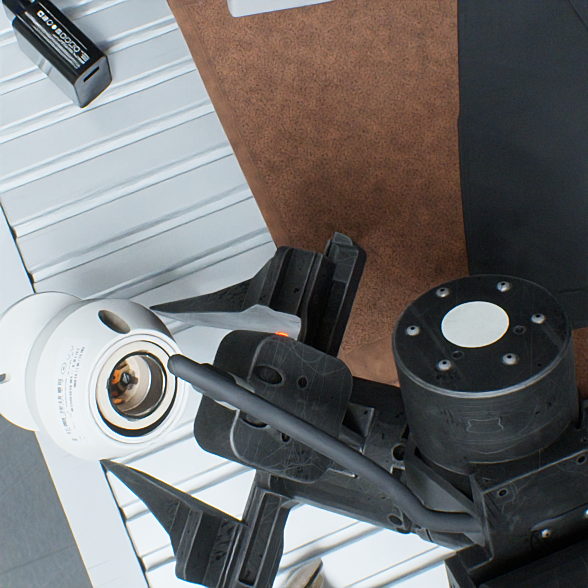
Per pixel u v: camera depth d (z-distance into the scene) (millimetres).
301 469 456
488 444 432
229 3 826
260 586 527
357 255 553
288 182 809
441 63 833
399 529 505
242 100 823
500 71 830
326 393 463
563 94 826
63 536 1627
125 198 808
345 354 781
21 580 1612
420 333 447
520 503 437
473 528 448
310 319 540
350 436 481
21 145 816
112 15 841
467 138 817
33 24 785
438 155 816
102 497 762
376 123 821
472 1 842
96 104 837
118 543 756
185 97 827
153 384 576
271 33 836
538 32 837
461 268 797
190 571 516
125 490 761
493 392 417
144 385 581
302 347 456
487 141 817
